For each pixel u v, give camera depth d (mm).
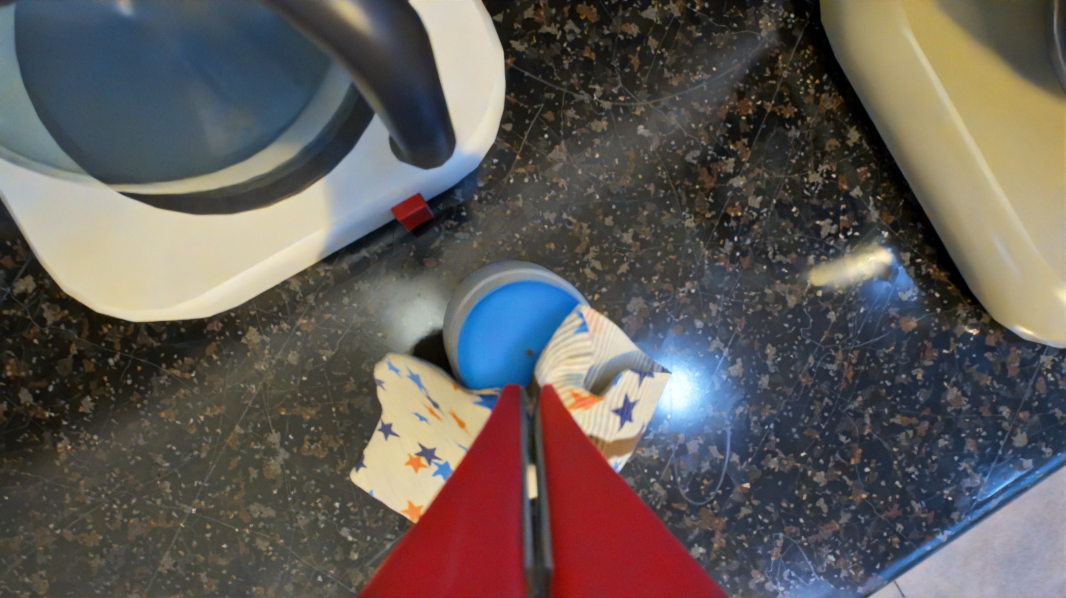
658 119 267
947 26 237
